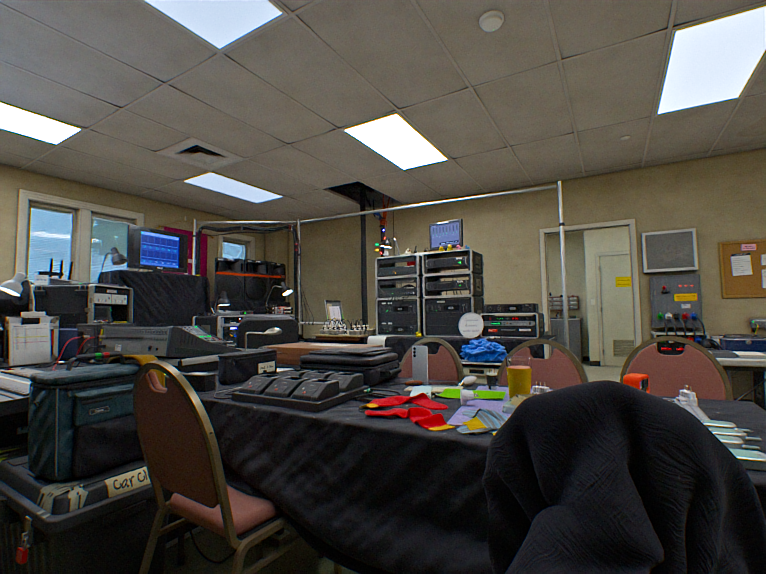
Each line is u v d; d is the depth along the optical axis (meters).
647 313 4.383
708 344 2.587
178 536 1.625
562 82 2.774
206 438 1.012
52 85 2.671
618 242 7.072
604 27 2.217
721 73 2.654
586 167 4.470
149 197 5.322
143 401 1.160
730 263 4.012
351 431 1.111
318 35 2.273
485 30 2.199
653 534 0.527
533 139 3.715
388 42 2.335
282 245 7.138
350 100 2.983
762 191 3.908
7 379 1.968
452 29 2.237
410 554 0.964
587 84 2.799
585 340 7.915
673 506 0.532
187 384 1.036
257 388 1.417
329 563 1.624
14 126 3.231
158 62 2.470
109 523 1.256
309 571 1.573
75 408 1.292
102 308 3.156
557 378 1.614
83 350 2.611
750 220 3.950
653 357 1.739
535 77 2.714
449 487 0.961
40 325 2.663
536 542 0.584
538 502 0.658
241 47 2.358
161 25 2.150
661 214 4.354
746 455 0.739
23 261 4.144
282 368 2.275
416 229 5.928
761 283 3.876
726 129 3.504
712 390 1.597
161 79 2.666
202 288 4.517
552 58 2.508
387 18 2.142
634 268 4.457
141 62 2.464
